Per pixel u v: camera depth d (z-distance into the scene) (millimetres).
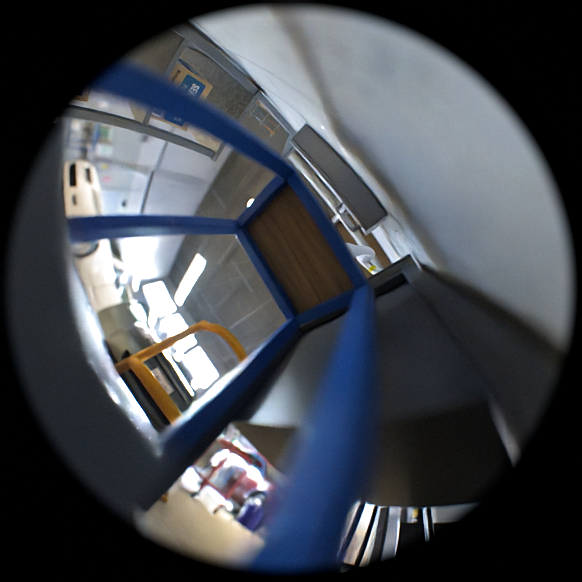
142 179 4657
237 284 7515
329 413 104
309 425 102
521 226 64
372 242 1920
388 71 72
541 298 66
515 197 58
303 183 414
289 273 555
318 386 297
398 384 185
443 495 135
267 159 319
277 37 112
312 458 76
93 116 245
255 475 2782
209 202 7483
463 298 177
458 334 158
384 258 1906
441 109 66
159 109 126
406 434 143
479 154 66
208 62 535
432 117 79
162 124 3506
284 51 139
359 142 253
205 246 8527
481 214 102
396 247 765
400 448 152
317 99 229
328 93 179
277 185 445
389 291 511
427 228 250
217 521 877
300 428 227
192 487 1762
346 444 74
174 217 354
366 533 309
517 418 50
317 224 428
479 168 75
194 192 6911
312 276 519
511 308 112
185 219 379
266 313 7803
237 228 542
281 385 392
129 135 3117
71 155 2273
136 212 5621
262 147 280
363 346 163
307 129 483
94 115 245
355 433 82
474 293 195
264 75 312
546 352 69
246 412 354
